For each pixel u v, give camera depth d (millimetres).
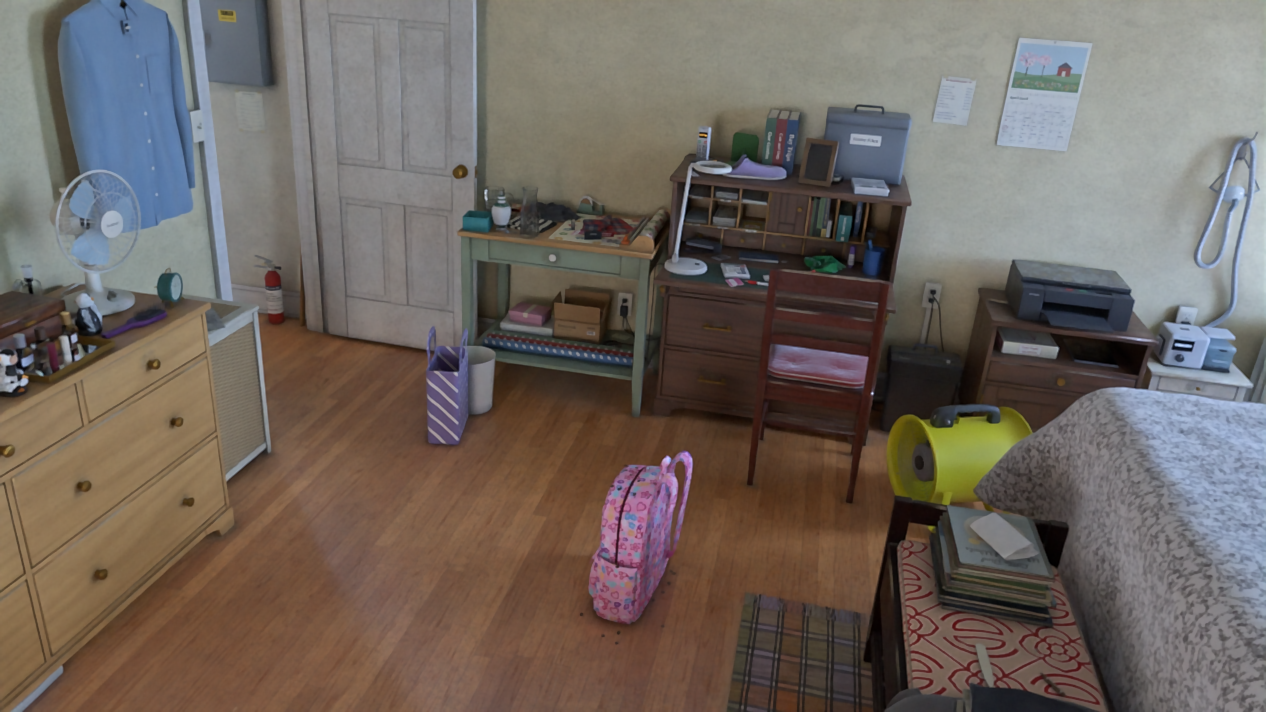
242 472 3591
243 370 3486
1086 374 3818
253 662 2672
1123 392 2762
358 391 4277
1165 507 2208
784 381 3551
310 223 4643
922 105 3991
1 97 2728
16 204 2831
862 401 3479
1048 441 2902
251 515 3334
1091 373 3814
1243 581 1920
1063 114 3885
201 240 3719
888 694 2270
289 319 5010
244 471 3598
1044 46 3806
